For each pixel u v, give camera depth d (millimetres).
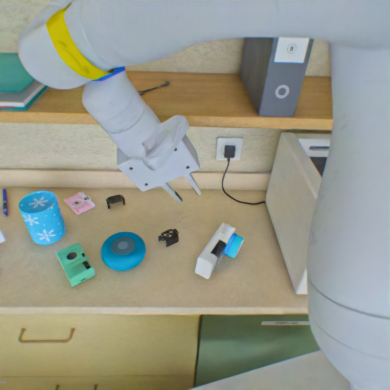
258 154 1022
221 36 184
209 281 788
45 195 851
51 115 616
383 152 187
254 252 869
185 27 195
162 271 807
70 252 798
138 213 979
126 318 773
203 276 792
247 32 169
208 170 1059
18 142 975
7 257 825
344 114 209
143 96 696
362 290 182
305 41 542
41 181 1052
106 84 380
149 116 432
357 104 201
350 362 204
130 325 795
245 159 1034
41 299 732
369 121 195
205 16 179
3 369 946
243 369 983
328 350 217
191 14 185
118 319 775
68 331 808
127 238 833
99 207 995
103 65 296
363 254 182
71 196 1020
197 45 806
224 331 825
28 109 621
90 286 764
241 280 794
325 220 207
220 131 966
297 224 747
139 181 527
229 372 995
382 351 188
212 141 988
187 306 731
